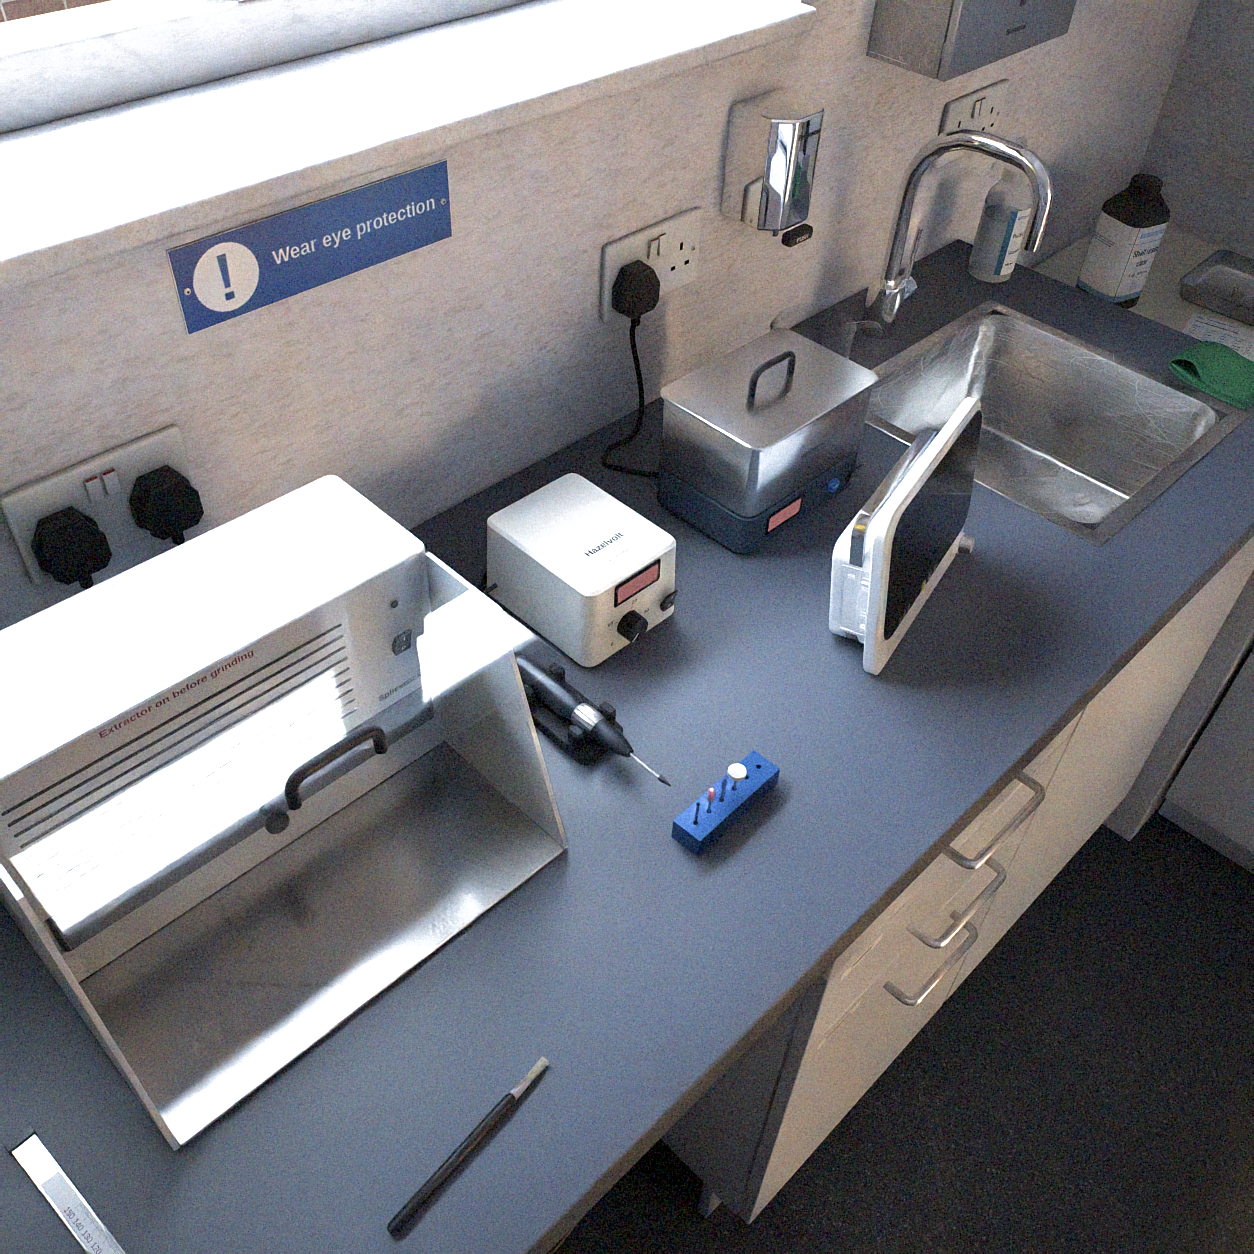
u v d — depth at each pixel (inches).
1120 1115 66.77
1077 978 72.93
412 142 36.18
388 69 39.76
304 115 36.59
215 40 37.66
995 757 39.42
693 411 43.92
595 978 32.94
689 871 35.64
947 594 45.27
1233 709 71.33
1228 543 48.28
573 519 41.73
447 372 43.91
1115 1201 63.33
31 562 35.04
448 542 46.26
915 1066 68.36
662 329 52.12
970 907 46.68
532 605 41.81
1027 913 76.18
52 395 33.14
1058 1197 63.36
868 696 41.20
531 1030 31.74
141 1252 27.39
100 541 35.20
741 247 53.13
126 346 33.98
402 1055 31.09
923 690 41.52
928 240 65.52
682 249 49.47
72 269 31.65
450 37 42.32
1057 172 72.90
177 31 36.66
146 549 38.29
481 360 44.88
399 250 39.15
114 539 36.72
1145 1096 67.63
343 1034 31.44
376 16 41.27
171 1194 28.34
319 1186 28.62
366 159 35.32
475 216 40.87
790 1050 45.39
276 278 36.29
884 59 51.63
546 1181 28.92
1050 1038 69.97
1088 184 77.29
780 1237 61.31
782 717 40.32
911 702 41.08
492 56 41.09
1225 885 78.40
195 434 37.29
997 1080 67.96
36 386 32.66
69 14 36.15
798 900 35.06
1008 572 46.37
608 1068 31.07
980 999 71.62
